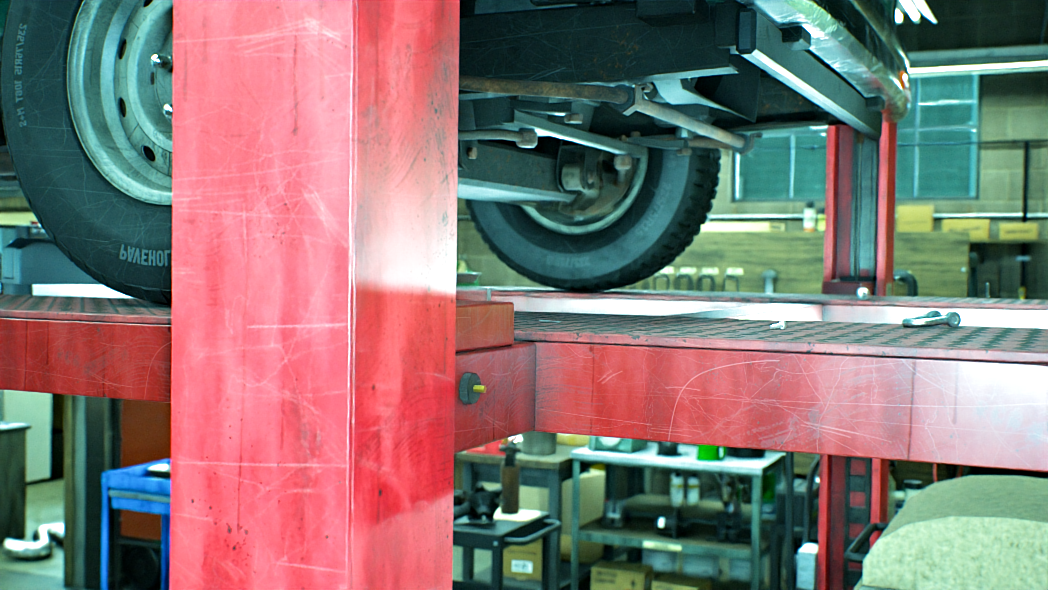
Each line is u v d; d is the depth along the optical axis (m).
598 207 3.322
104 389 1.640
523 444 6.186
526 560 6.236
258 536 0.993
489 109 2.477
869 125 2.690
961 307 2.778
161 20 1.901
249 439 0.995
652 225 3.185
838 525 3.826
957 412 1.178
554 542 6.001
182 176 1.019
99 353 1.642
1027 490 3.178
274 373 0.983
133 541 6.585
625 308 3.123
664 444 5.885
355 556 0.968
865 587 2.944
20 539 7.810
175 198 1.022
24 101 1.925
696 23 1.952
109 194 1.878
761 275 6.088
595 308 3.158
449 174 1.096
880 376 1.208
